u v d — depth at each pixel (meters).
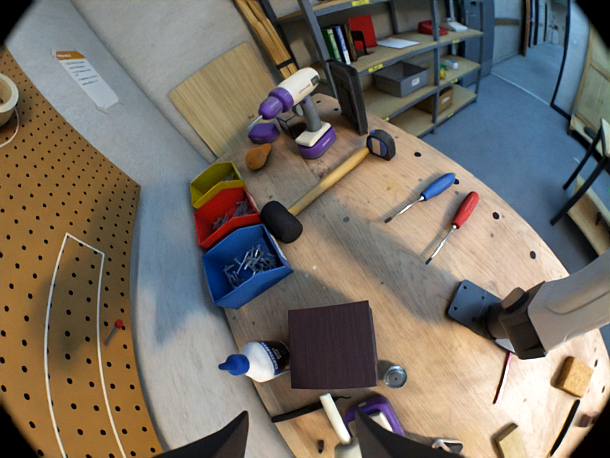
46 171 0.127
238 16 0.682
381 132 0.425
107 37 0.387
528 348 0.104
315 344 0.230
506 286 0.239
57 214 0.137
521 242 0.254
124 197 0.303
